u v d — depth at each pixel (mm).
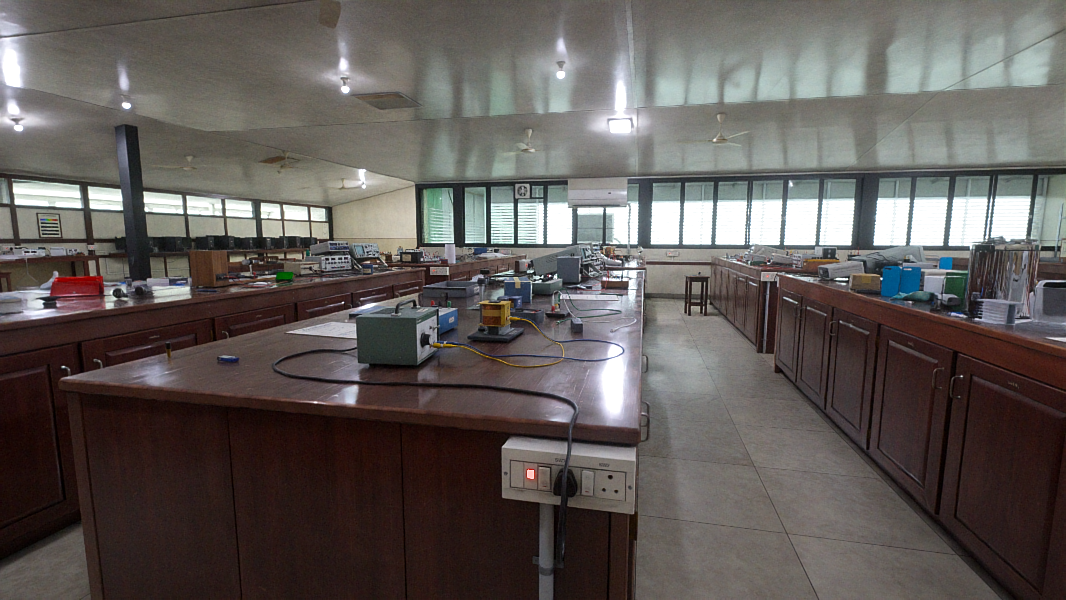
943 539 1936
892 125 6875
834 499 2232
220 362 1193
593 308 2129
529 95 6126
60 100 6313
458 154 8816
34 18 4003
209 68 5176
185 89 5912
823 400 3169
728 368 4484
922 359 2068
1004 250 1862
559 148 8306
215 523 1016
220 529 1015
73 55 4815
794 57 4822
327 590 971
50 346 1888
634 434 780
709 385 3962
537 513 848
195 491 1018
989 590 1655
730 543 1907
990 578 1714
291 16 3956
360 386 1002
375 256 4930
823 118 6759
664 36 4329
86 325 2007
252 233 13607
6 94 5923
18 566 1764
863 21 4021
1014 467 1545
